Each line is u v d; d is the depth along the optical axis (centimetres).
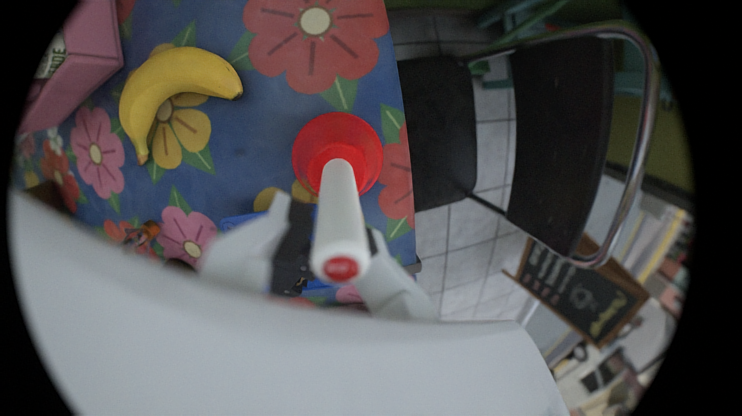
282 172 18.3
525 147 28.9
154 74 9.9
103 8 6.6
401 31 67.2
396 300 5.9
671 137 33.5
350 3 12.0
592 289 67.9
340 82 15.1
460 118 44.0
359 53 14.1
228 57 13.1
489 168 98.8
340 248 5.1
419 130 45.0
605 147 15.3
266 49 13.3
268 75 14.3
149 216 19.0
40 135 10.8
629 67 18.8
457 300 150.8
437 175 50.5
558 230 25.5
